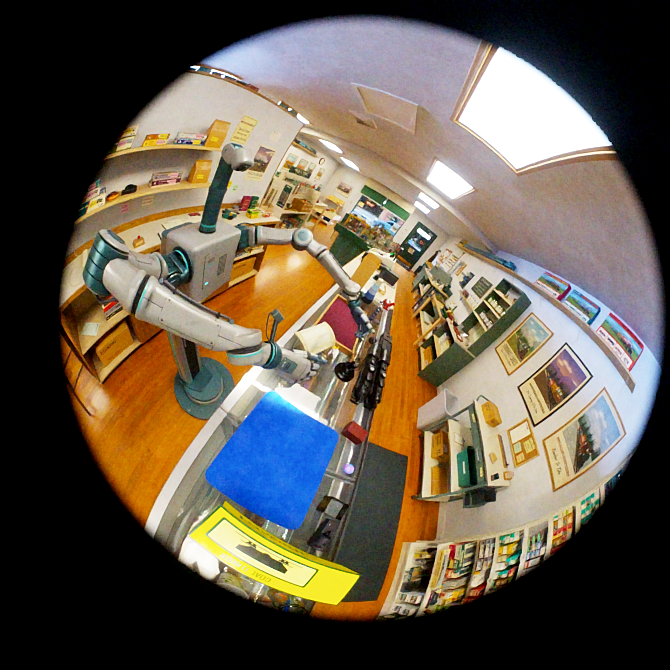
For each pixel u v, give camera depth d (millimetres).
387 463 1472
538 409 1115
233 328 284
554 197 658
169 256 327
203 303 1540
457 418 1829
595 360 701
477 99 383
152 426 545
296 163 4850
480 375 2200
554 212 795
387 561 574
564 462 504
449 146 1214
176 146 336
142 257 178
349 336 1026
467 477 1038
